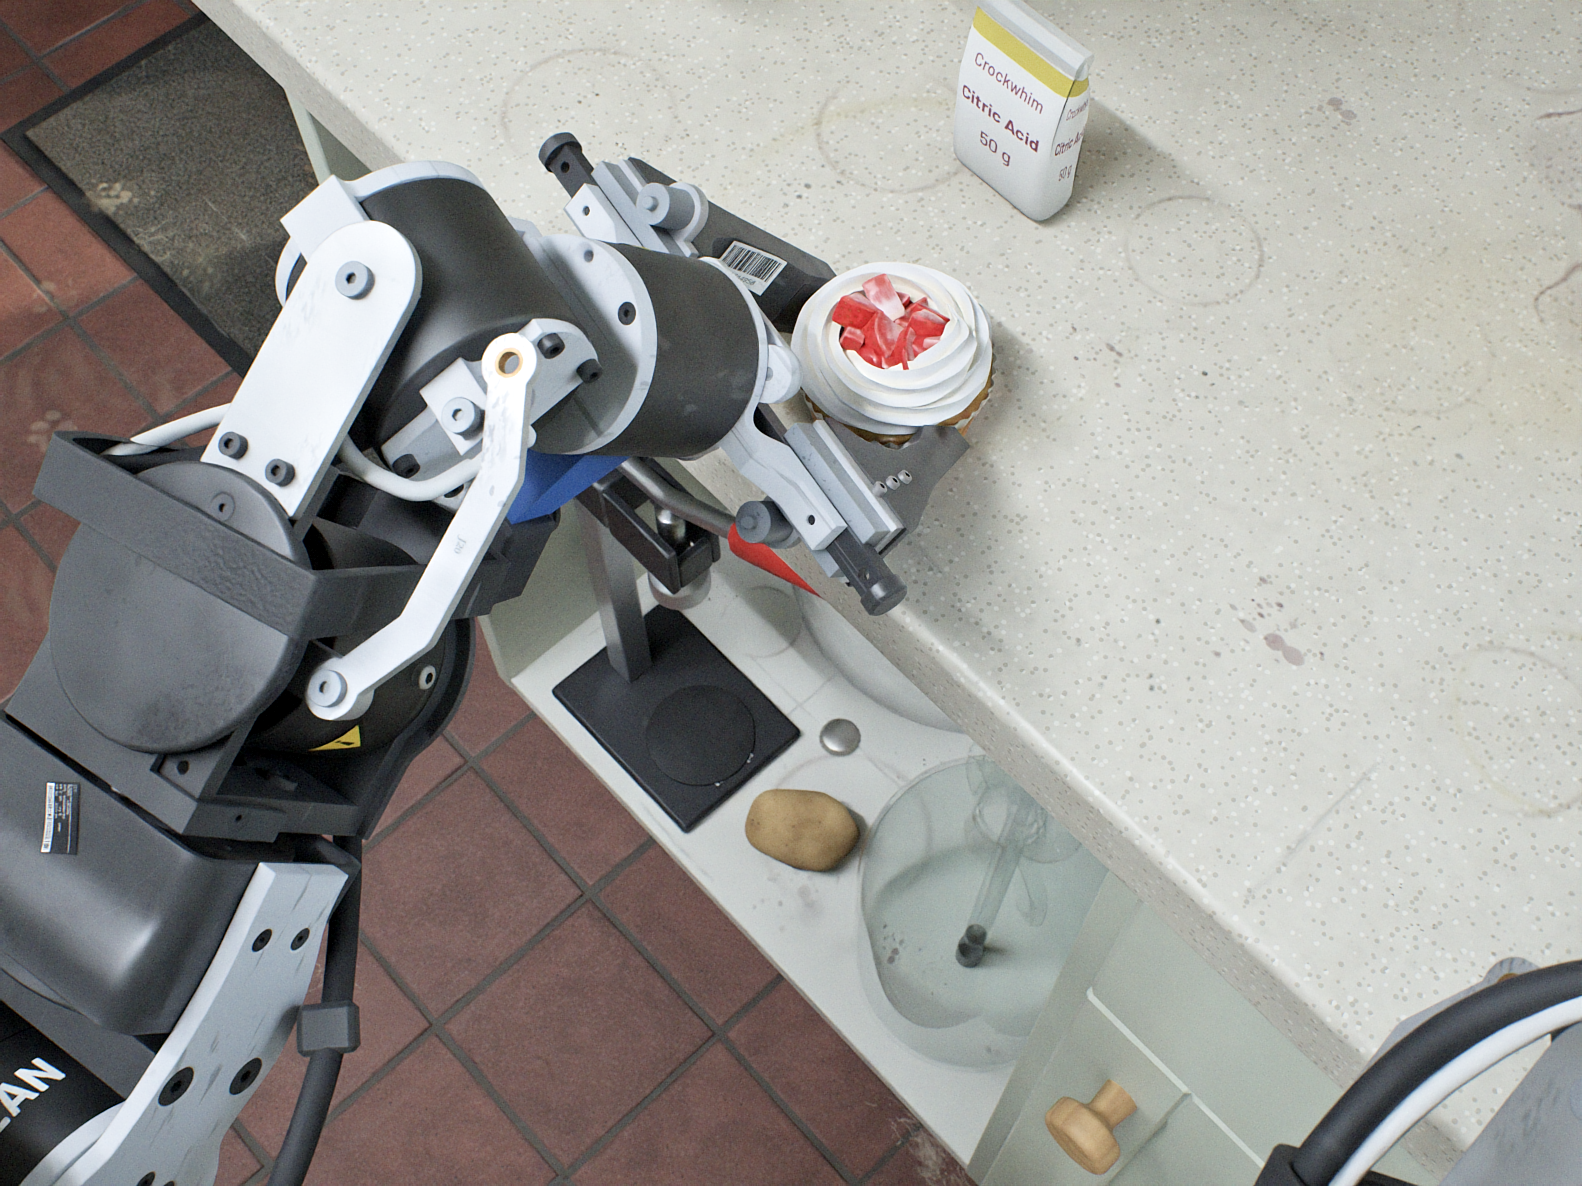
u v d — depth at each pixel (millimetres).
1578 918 520
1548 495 589
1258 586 571
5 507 1613
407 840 1465
